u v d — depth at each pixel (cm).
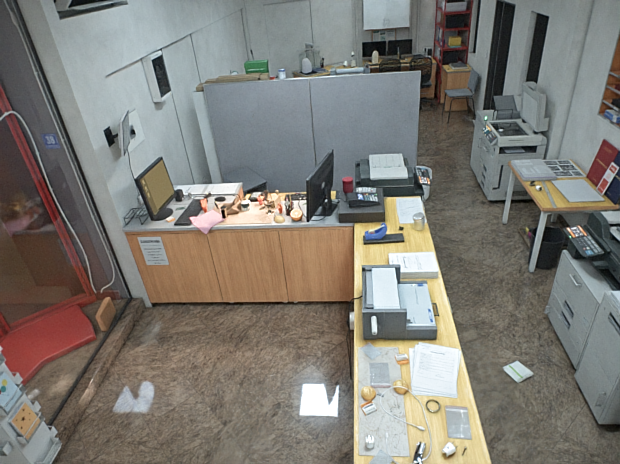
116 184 364.8
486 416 296.9
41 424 227.0
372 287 249.8
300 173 535.4
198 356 363.1
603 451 270.2
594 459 266.5
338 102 485.2
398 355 231.3
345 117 493.7
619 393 261.0
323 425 300.9
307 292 395.1
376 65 891.8
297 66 902.0
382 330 238.6
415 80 466.4
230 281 395.0
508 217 506.7
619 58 380.6
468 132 742.4
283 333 377.9
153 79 433.6
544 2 489.7
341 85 475.0
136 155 410.5
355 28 918.6
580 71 438.3
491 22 685.8
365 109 487.1
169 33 474.9
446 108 838.9
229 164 536.0
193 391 333.5
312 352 357.3
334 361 347.6
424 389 213.3
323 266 377.9
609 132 390.2
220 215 376.7
